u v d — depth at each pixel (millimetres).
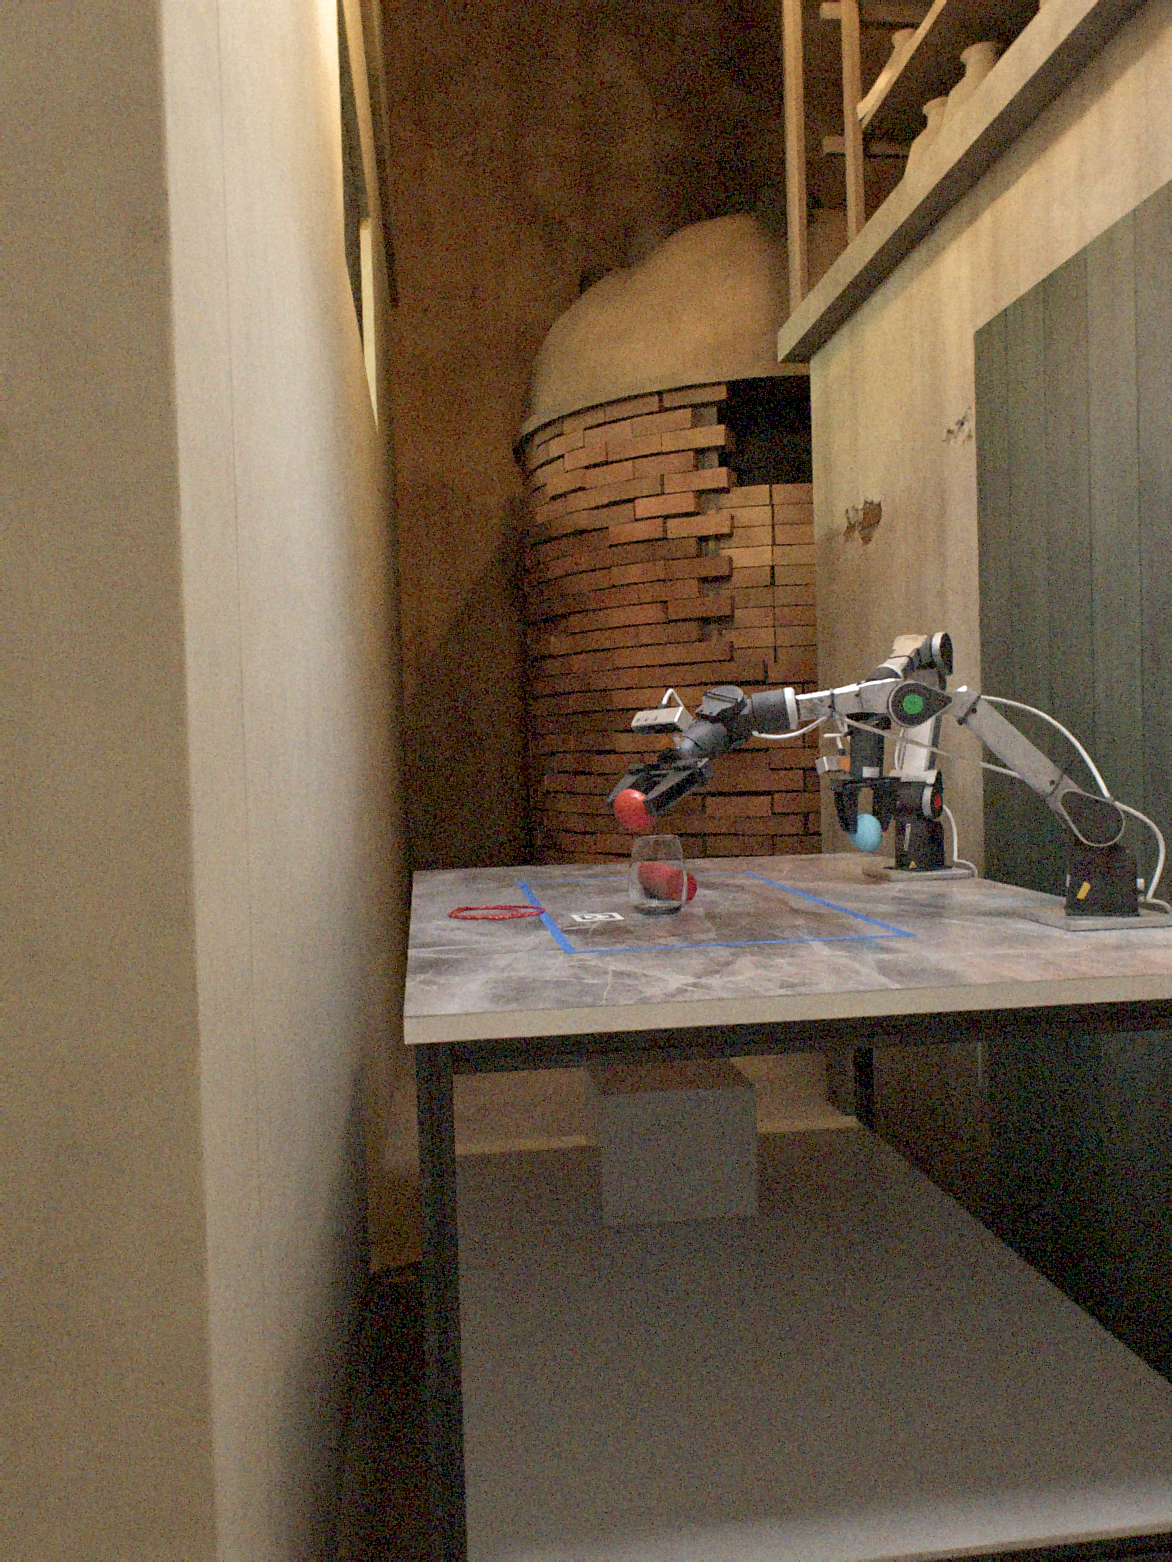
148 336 861
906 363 2949
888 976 1333
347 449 2694
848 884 2184
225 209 1111
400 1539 1716
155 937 870
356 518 2946
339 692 2252
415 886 2350
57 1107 864
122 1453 874
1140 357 1975
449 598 6919
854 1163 2475
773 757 4292
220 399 1047
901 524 3011
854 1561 1283
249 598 1177
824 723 3655
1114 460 2058
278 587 1403
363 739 2948
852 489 3351
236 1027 1028
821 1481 1418
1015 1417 1540
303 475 1725
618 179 6990
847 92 3584
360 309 4159
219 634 1006
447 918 1890
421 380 6876
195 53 981
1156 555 1948
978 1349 1712
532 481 4994
